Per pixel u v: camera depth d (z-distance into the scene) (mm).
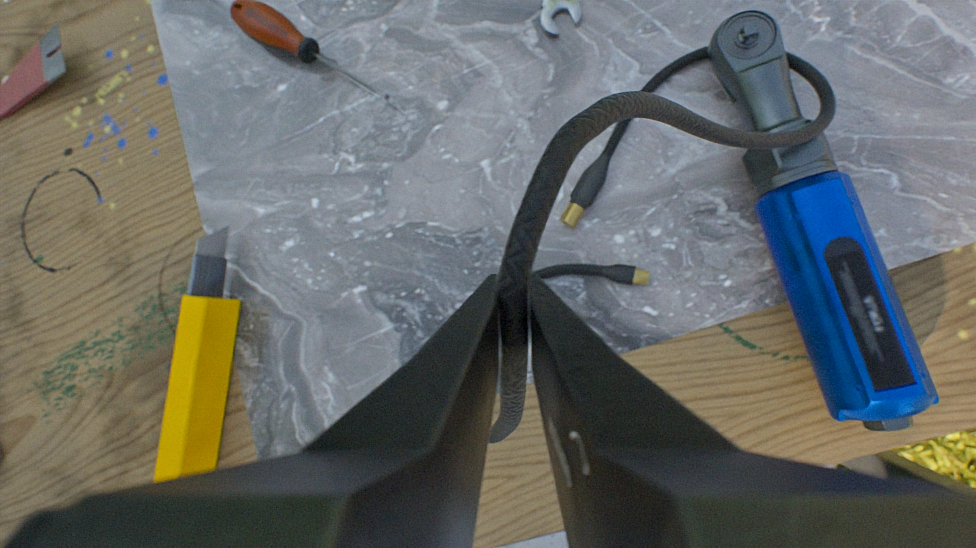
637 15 296
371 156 331
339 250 330
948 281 247
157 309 363
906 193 254
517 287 97
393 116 330
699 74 284
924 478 482
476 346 79
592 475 58
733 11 283
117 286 375
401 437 59
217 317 323
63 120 405
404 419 63
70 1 416
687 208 279
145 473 352
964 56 253
